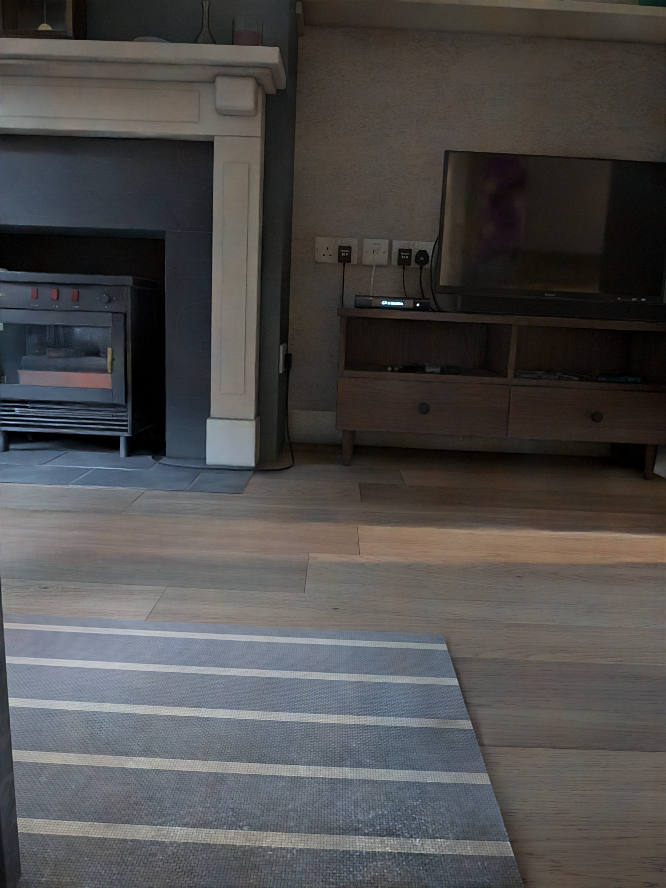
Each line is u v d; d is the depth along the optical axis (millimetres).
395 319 2237
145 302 2028
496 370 2079
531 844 574
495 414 1942
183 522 1417
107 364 1862
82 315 1871
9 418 1950
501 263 2037
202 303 1923
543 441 2354
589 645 946
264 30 1799
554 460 2264
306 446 2309
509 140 2175
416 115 2163
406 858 548
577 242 2023
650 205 2000
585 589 1151
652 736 736
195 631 927
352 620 994
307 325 2298
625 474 2093
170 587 1082
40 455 1962
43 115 1760
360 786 633
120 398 1916
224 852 546
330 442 2362
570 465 2193
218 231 1821
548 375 2005
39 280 1857
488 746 709
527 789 644
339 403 1940
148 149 1842
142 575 1124
